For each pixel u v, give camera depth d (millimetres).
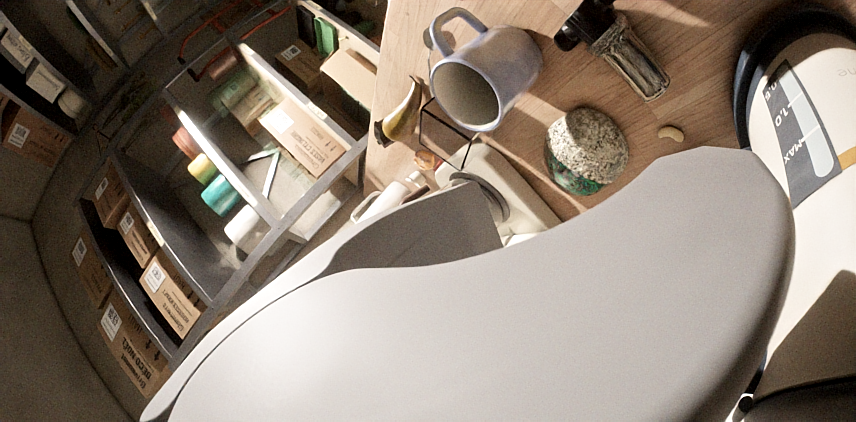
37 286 520
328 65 1026
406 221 85
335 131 905
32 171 539
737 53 94
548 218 419
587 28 153
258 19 1370
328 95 1272
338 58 1025
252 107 1088
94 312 798
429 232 90
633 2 135
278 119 917
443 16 206
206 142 777
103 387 688
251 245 823
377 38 1341
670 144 201
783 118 53
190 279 694
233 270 1077
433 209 90
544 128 315
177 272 712
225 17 1274
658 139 209
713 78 126
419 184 659
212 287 777
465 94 278
